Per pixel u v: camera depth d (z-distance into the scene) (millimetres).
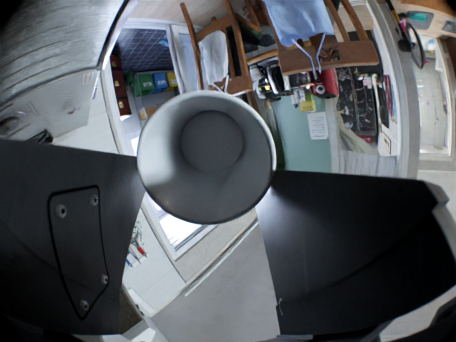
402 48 605
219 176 121
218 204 92
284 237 59
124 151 951
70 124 545
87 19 101
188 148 120
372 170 1508
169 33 1118
